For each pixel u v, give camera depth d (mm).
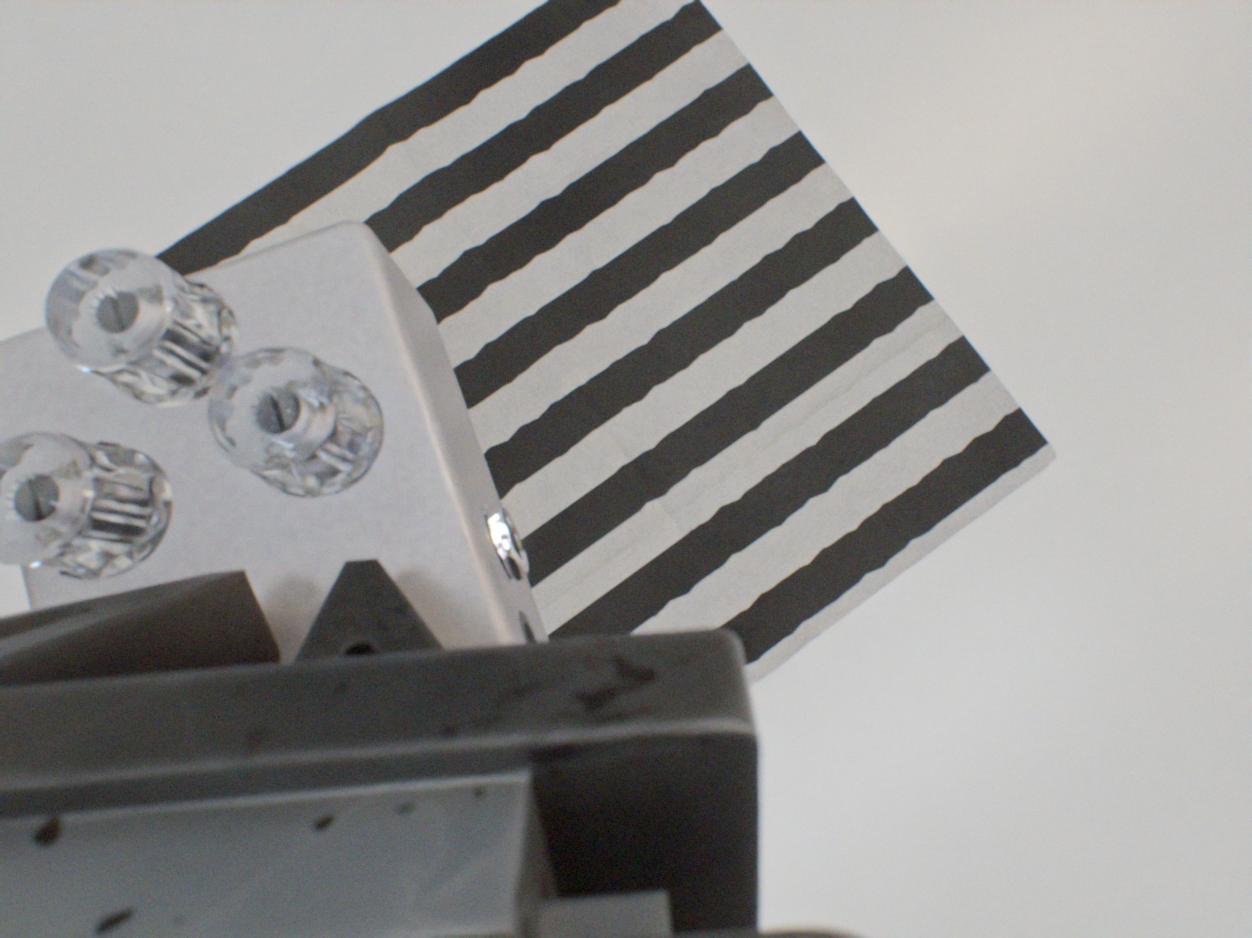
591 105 353
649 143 350
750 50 358
